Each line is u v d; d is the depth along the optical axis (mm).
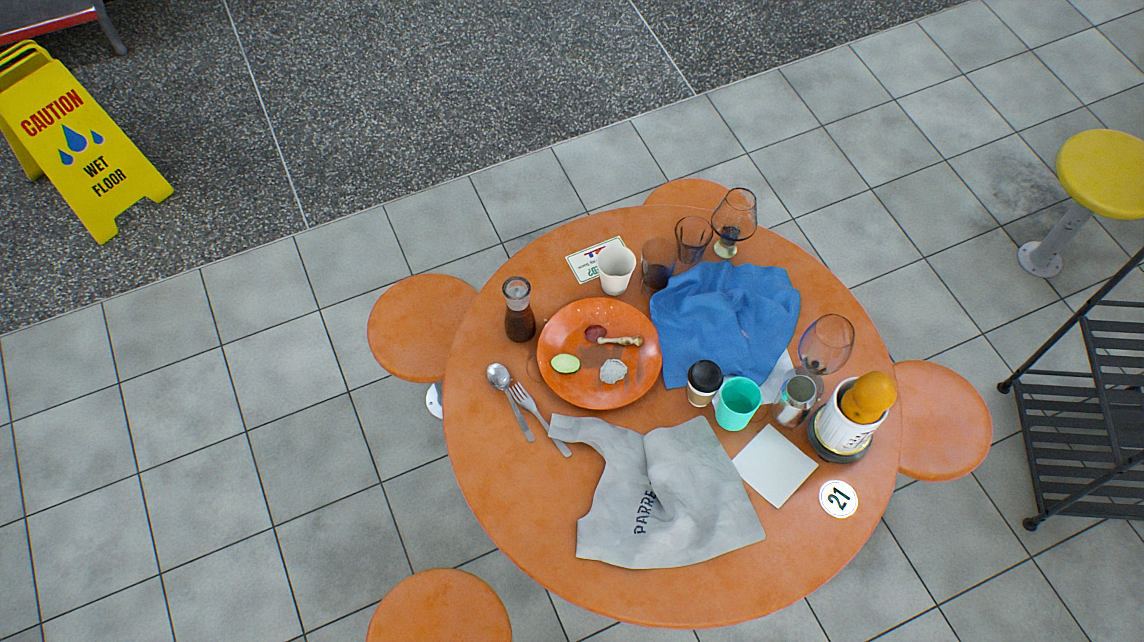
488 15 3285
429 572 1829
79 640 2184
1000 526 2337
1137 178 2354
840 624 2212
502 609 1794
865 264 2745
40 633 2192
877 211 2847
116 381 2535
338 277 2713
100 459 2418
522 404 1685
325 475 2398
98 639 2186
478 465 1629
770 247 1873
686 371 1724
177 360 2569
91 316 2640
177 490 2375
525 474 1621
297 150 2961
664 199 2310
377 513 2347
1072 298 2688
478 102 3071
